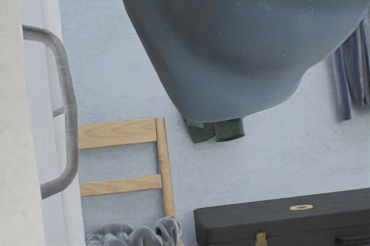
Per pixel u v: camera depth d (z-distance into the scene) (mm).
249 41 153
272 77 165
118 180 3186
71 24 3212
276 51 154
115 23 3225
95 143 3188
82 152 3244
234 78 165
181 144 3274
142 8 171
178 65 167
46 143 1138
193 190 3289
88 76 3229
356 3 148
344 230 2885
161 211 3283
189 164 3282
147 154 3266
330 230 2881
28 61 969
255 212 3021
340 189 3338
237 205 3177
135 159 3263
